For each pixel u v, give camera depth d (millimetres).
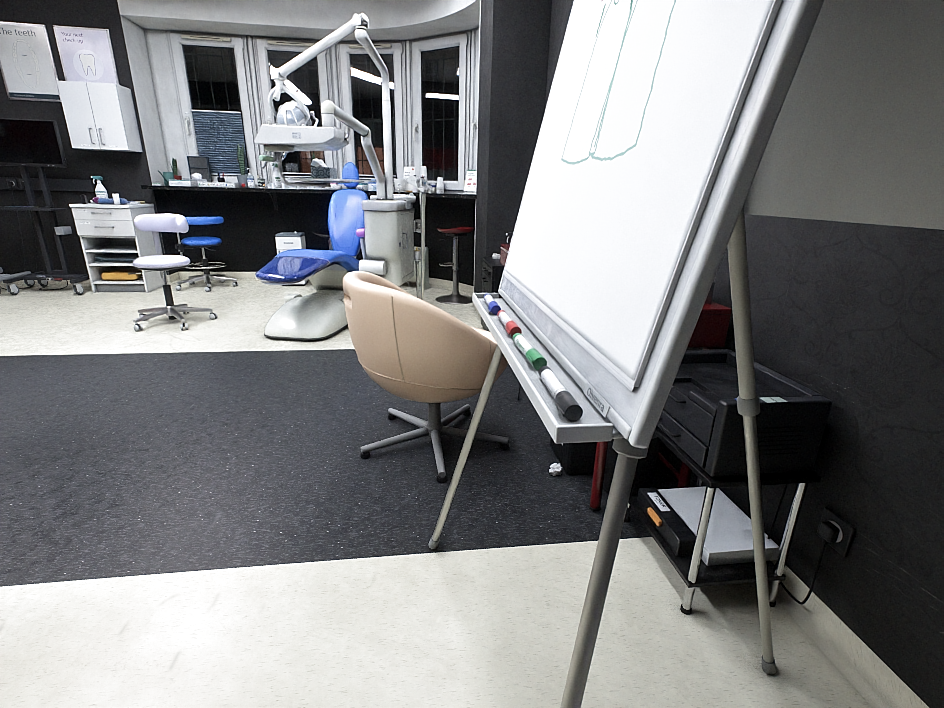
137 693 1095
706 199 435
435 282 5530
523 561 1501
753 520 1013
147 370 2933
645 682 1144
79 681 1120
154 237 3879
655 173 524
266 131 2654
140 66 4867
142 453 2046
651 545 1583
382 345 1729
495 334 836
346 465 1991
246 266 5624
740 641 1254
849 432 1167
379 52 5147
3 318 3926
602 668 1174
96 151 4870
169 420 2331
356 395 2653
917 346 1009
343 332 3773
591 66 793
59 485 1824
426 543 1567
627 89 637
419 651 1205
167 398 2564
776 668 1186
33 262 5120
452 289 5392
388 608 1325
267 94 5238
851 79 587
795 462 1213
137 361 3073
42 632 1238
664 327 465
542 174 960
